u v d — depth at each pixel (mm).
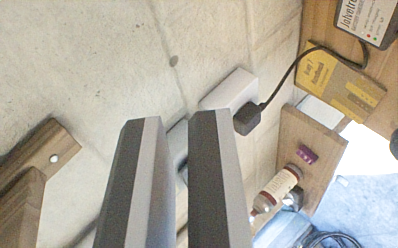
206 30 329
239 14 347
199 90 393
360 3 309
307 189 799
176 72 342
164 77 334
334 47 440
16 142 258
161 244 55
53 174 284
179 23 296
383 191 2015
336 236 3135
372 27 321
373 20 313
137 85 315
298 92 626
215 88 409
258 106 413
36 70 229
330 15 400
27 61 219
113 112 316
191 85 375
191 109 408
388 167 1800
